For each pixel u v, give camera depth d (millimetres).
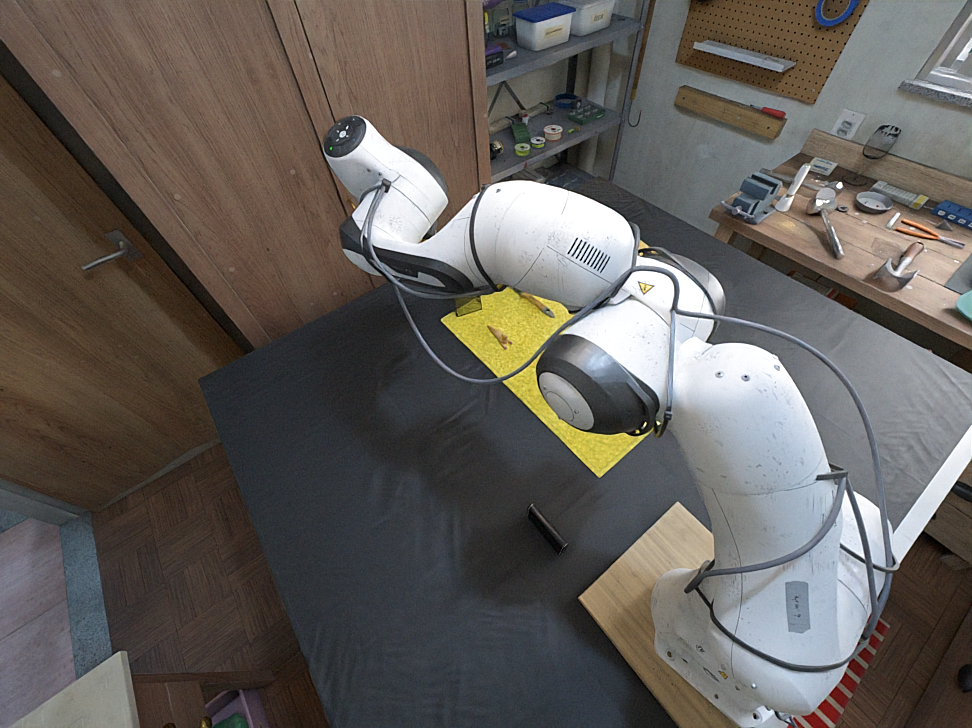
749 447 324
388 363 1090
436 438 951
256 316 1307
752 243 1976
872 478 847
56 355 1344
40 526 1800
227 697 1355
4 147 1002
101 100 810
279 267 1252
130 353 1483
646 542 781
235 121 962
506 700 664
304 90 1002
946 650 1391
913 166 1443
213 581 1633
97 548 1732
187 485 1880
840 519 360
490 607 743
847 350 1041
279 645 1494
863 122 1502
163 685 952
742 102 1776
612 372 344
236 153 1003
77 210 1155
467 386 1033
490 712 657
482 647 708
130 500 1851
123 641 1525
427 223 594
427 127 1266
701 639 598
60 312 1279
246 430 989
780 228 1401
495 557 793
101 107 816
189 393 1729
